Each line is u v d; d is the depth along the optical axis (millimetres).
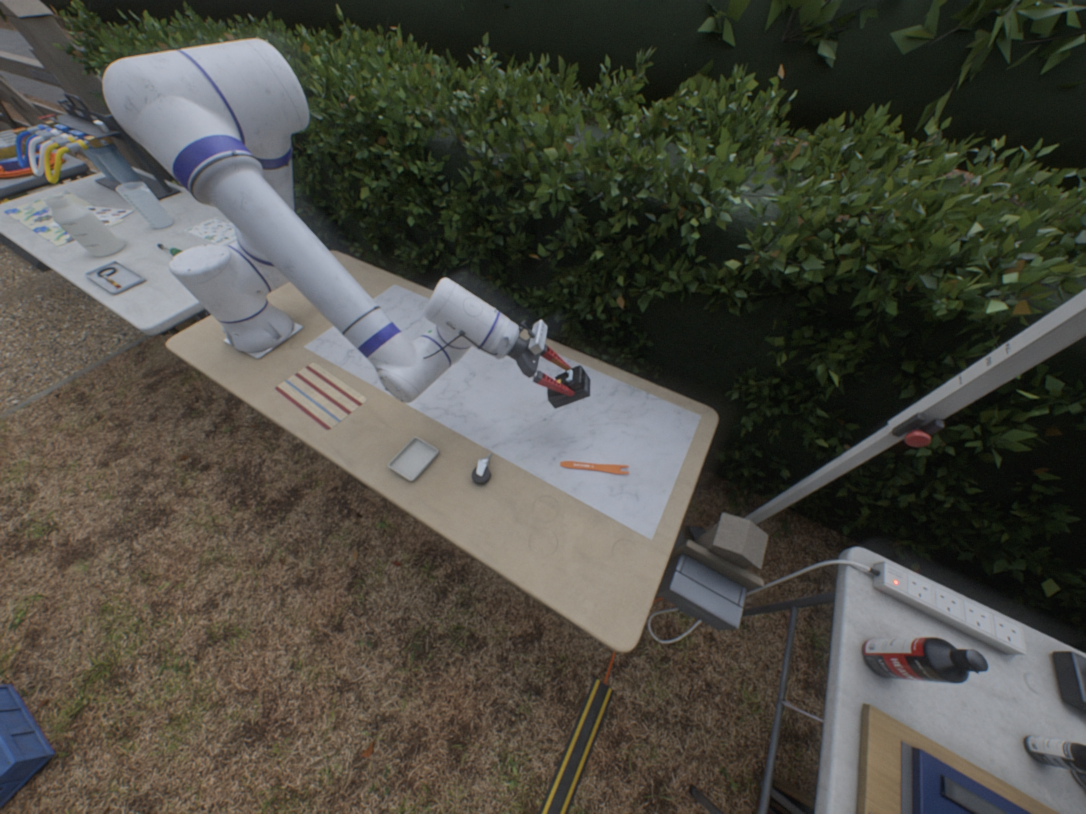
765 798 797
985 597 1231
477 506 854
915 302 774
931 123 3157
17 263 2690
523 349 786
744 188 873
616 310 1225
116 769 1077
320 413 1005
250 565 1435
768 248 797
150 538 1494
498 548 797
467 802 1060
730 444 1416
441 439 964
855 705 643
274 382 1071
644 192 830
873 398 1020
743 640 1328
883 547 1441
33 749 1055
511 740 1147
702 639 1327
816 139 1022
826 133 1023
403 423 993
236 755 1106
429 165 1157
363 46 1460
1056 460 884
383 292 1347
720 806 1065
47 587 1370
